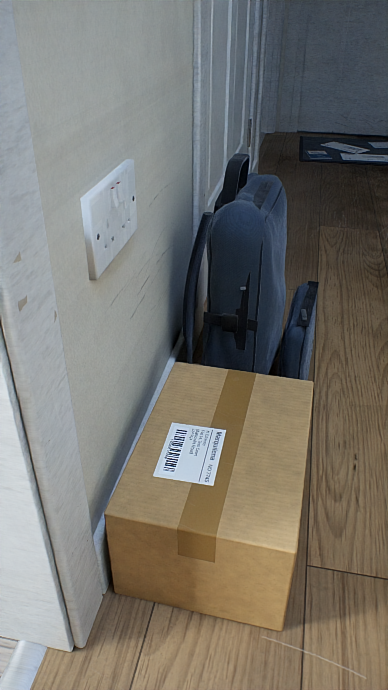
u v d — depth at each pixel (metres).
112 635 0.660
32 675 0.618
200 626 0.670
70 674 0.621
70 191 0.491
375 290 1.416
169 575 0.654
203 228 0.854
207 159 1.155
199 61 0.901
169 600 0.684
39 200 0.406
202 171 1.030
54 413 0.479
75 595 0.589
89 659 0.635
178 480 0.660
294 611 0.687
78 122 0.490
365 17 2.604
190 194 1.014
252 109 1.793
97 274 0.559
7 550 0.547
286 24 2.686
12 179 0.365
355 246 1.656
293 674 0.622
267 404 0.780
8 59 0.342
